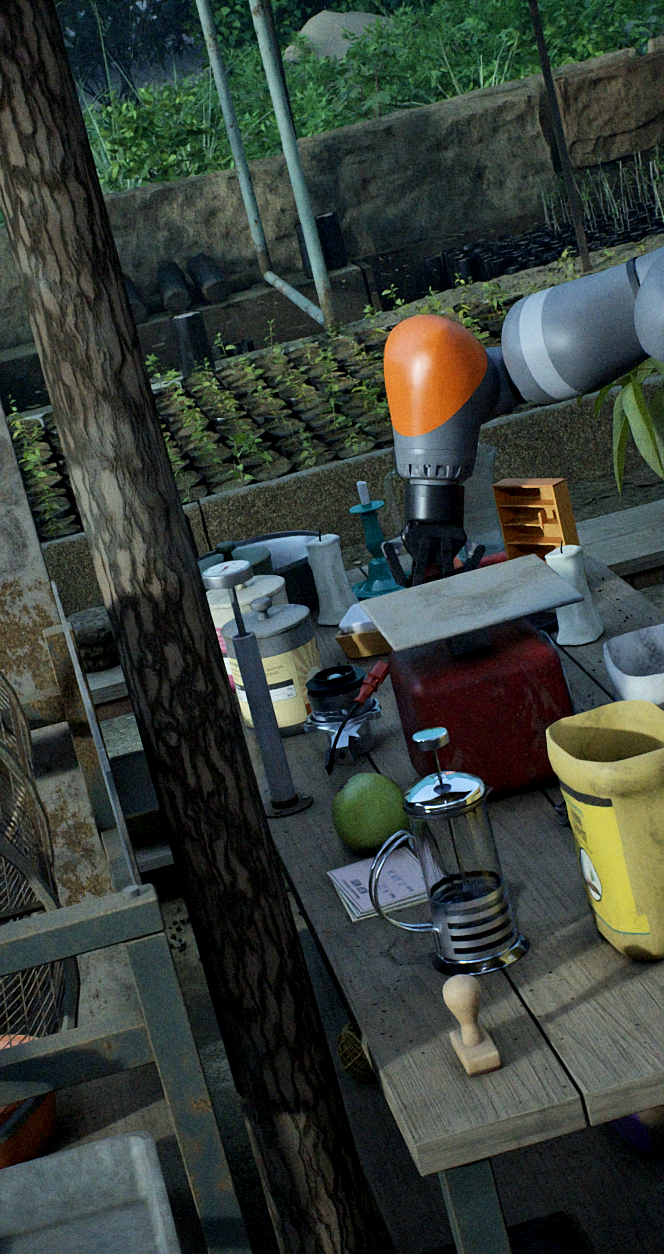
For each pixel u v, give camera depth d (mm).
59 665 2933
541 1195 2873
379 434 7324
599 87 11901
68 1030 2039
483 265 11339
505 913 2279
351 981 2319
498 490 3313
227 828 2280
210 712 2259
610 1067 2047
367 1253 2407
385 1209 2924
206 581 2703
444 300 10125
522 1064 2087
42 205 2129
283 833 2716
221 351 10945
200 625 2245
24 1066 2010
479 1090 2062
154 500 2208
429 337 3162
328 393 7990
